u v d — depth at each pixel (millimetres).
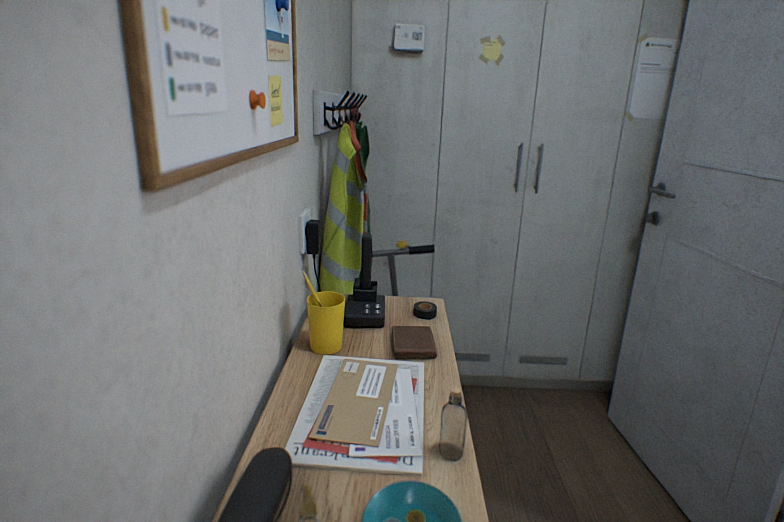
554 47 1846
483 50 1846
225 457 624
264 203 756
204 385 545
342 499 579
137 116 378
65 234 308
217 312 576
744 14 1415
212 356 566
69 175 310
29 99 274
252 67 648
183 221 476
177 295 469
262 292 765
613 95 1901
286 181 895
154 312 426
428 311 1075
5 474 268
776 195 1301
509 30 1826
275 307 851
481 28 1823
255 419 754
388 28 1820
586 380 2350
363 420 705
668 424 1737
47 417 299
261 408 786
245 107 626
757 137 1365
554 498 1691
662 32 1833
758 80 1363
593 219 2053
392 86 1883
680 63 1694
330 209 1228
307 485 594
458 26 1820
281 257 880
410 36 1789
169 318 455
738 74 1435
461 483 614
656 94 1899
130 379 391
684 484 1650
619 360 2063
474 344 2228
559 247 2090
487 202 2026
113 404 369
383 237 2068
